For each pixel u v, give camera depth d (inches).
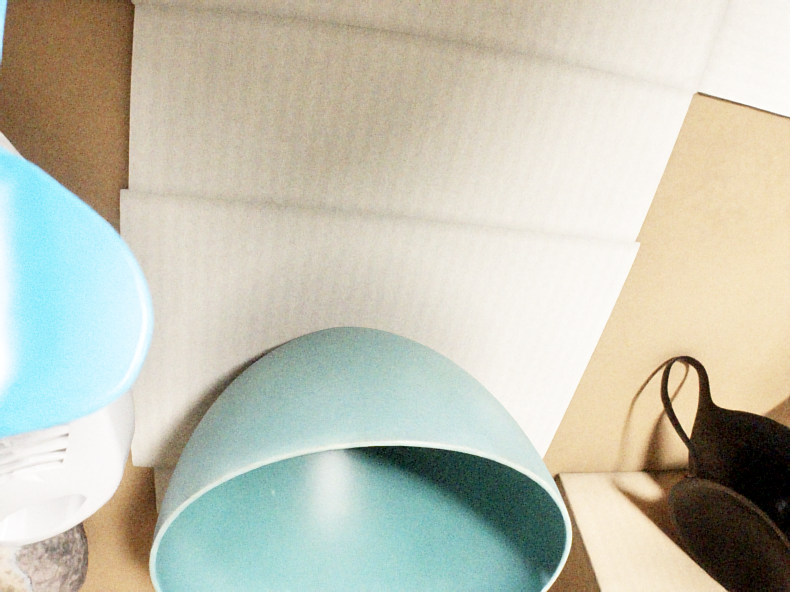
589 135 12.51
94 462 11.61
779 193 13.96
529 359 15.70
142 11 10.15
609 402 17.12
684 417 17.97
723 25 11.43
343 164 12.27
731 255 14.82
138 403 14.95
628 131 12.55
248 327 14.11
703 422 15.85
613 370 16.45
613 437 17.99
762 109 12.68
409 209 12.99
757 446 14.24
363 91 11.50
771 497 14.33
